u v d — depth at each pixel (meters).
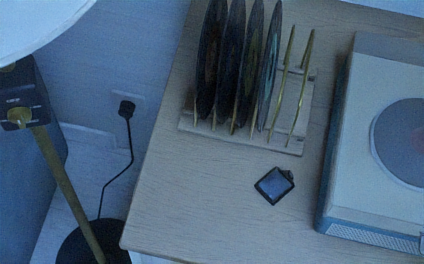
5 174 1.233
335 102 0.874
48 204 1.567
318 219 0.787
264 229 0.823
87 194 1.691
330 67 0.936
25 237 1.442
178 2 1.096
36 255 1.613
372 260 0.812
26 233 1.443
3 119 0.761
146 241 0.808
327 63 0.939
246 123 0.863
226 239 0.814
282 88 0.778
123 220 1.665
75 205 1.151
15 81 0.714
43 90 0.769
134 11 1.150
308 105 0.897
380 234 0.764
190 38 0.945
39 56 1.384
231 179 0.851
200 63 0.752
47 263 1.606
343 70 0.864
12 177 1.274
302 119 0.887
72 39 1.288
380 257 0.814
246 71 0.782
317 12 0.978
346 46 0.954
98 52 1.311
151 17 1.155
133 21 1.180
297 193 0.847
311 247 0.815
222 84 0.777
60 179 1.027
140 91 1.426
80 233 1.626
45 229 1.644
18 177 1.308
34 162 1.387
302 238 0.820
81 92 1.498
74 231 1.629
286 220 0.830
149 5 1.123
